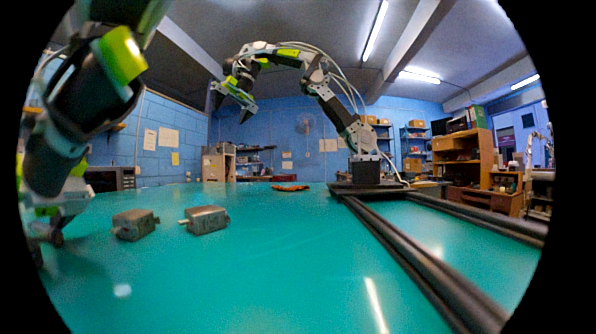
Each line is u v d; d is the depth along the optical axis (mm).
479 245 60
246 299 75
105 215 154
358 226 194
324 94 403
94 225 106
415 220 176
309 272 106
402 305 52
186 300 63
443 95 2319
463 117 1033
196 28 1223
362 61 2016
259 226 214
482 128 760
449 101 2420
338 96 3411
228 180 1874
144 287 59
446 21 574
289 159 3666
